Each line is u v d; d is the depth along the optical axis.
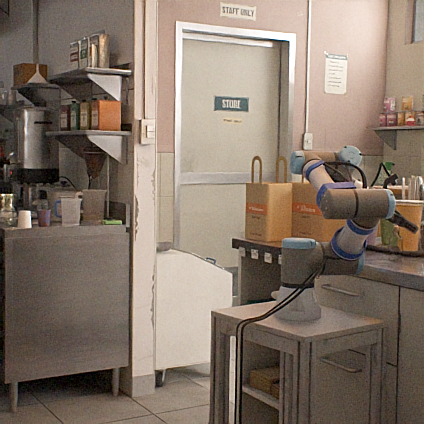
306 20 5.711
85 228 3.595
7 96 5.167
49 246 3.514
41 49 4.871
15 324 3.461
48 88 4.537
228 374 2.104
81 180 4.306
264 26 5.528
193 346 3.976
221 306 4.046
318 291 2.331
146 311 3.764
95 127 3.658
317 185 1.917
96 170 3.749
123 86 3.705
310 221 2.717
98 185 4.082
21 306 3.469
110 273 3.676
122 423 3.395
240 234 5.693
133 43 3.645
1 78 5.719
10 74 5.506
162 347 3.885
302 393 1.829
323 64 5.819
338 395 2.260
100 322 3.667
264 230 2.648
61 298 3.561
